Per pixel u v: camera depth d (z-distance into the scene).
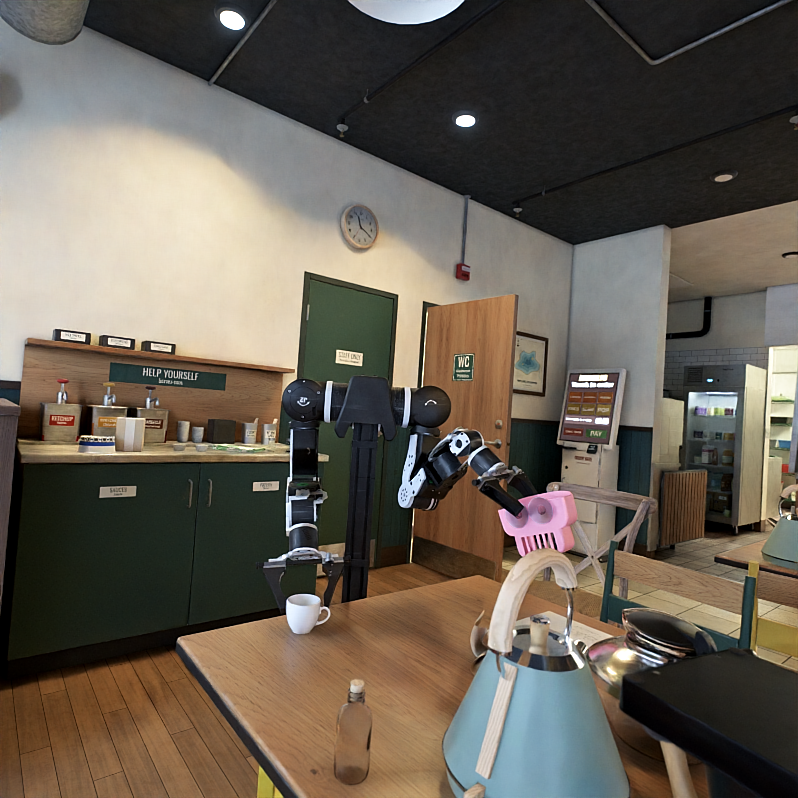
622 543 4.733
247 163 3.179
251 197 3.199
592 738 0.529
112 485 2.216
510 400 3.473
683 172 3.705
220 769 1.640
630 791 0.584
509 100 3.009
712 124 3.108
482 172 3.910
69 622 2.128
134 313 2.804
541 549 0.593
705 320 6.958
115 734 1.774
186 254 2.966
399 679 0.795
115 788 1.531
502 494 1.026
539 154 3.592
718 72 2.659
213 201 3.055
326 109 3.225
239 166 3.149
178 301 2.944
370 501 1.266
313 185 3.465
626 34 2.428
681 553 4.998
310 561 1.005
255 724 0.660
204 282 3.032
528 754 0.516
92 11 2.531
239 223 3.156
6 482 1.544
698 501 5.096
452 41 2.568
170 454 2.356
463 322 3.812
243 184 3.166
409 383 4.019
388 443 3.893
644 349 4.710
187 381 2.967
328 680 0.778
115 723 1.833
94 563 2.179
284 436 3.369
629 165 3.512
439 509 3.862
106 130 2.704
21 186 2.487
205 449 2.581
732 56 2.541
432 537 3.896
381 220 3.821
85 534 2.157
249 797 1.531
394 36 2.561
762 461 6.437
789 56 2.515
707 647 0.633
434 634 0.968
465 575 3.629
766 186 3.828
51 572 2.086
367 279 3.753
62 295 2.598
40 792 1.497
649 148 3.420
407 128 3.377
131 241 2.788
